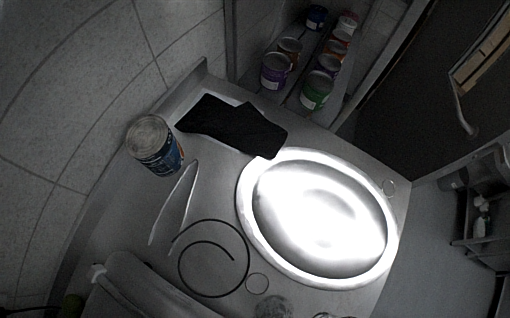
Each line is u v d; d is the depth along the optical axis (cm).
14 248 13.9
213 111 45.9
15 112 12.0
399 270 109.0
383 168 42.8
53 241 23.5
